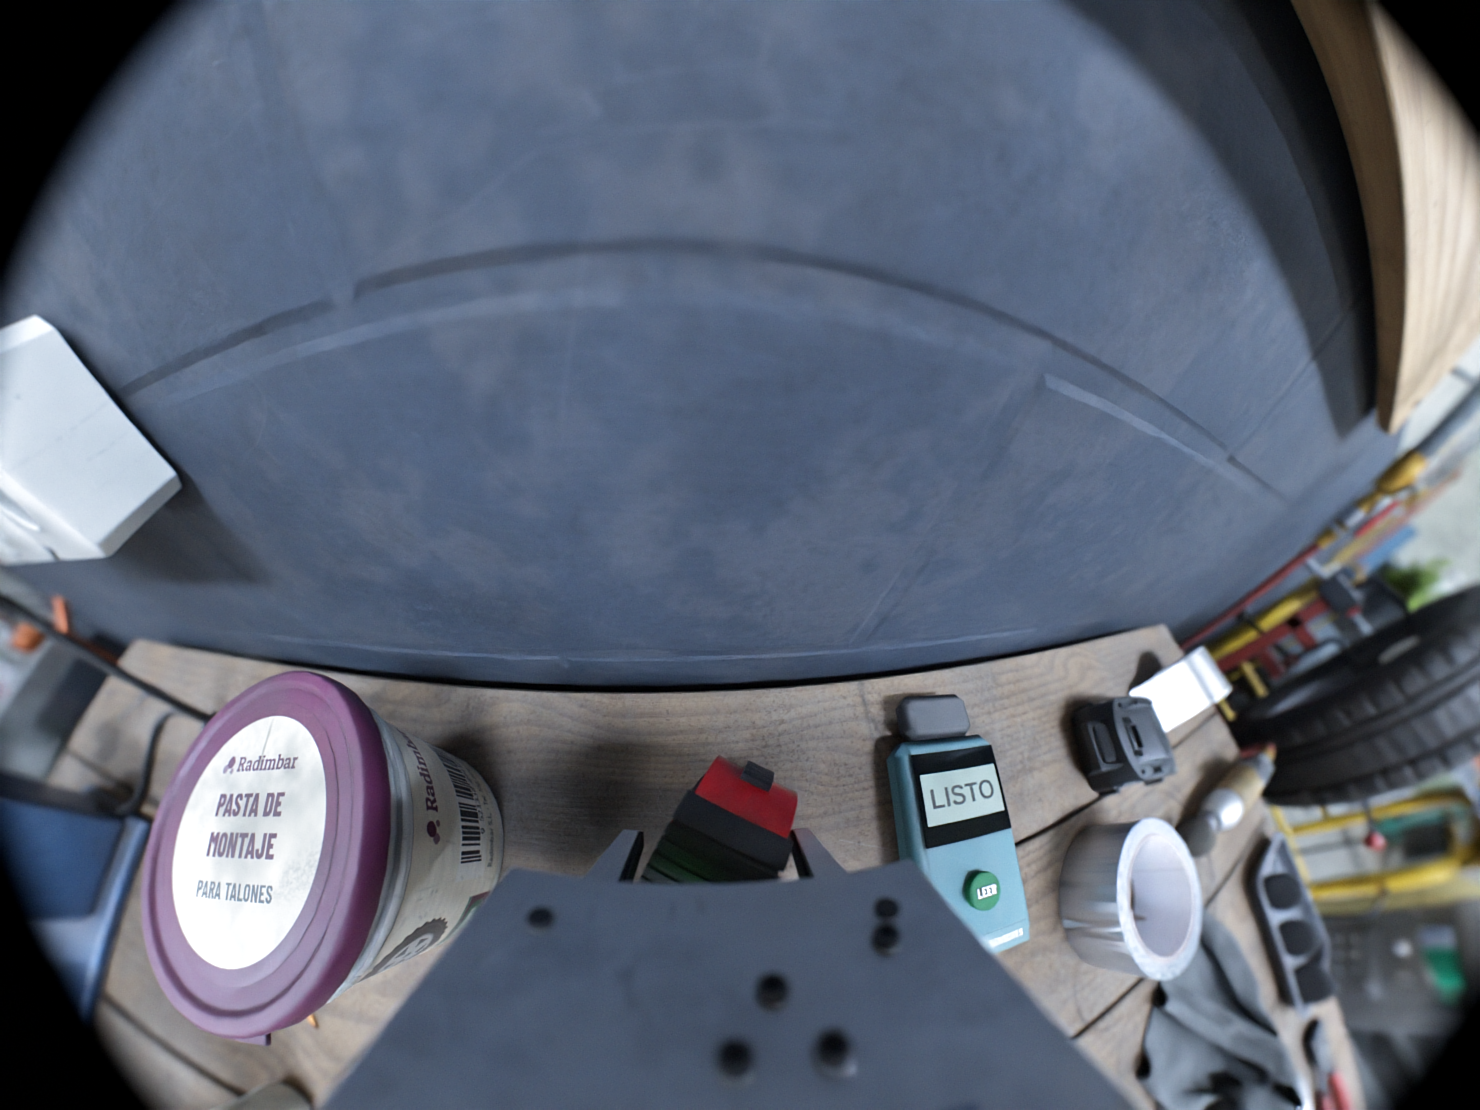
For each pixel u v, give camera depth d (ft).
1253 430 0.342
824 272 0.220
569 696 0.658
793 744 0.675
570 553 0.425
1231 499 0.513
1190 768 0.672
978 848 0.487
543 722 0.611
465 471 0.299
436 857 0.276
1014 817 0.599
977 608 0.717
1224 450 0.385
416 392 0.221
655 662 0.717
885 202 0.176
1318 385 0.240
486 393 0.244
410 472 0.280
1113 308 0.225
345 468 0.248
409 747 0.336
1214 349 0.239
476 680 0.730
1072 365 0.283
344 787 0.203
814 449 0.353
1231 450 0.385
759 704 0.723
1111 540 0.575
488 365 0.226
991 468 0.396
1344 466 0.437
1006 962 0.398
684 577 0.497
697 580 0.506
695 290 0.221
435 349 0.200
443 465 0.286
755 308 0.237
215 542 0.235
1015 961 0.397
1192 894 0.333
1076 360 0.278
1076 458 0.388
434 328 0.187
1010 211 0.173
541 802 0.512
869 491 0.409
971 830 0.507
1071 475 0.414
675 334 0.244
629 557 0.447
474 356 0.216
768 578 0.524
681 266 0.205
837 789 0.624
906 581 0.587
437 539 0.361
